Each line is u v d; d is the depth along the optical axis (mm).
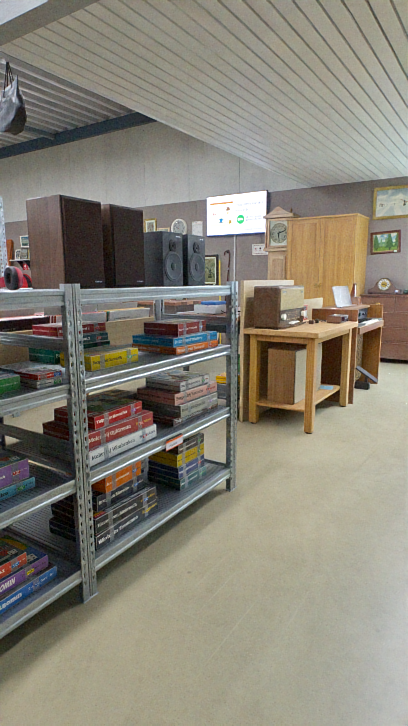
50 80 6970
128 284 1822
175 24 2451
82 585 1631
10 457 1473
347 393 4109
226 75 3081
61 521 1828
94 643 1460
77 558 1641
